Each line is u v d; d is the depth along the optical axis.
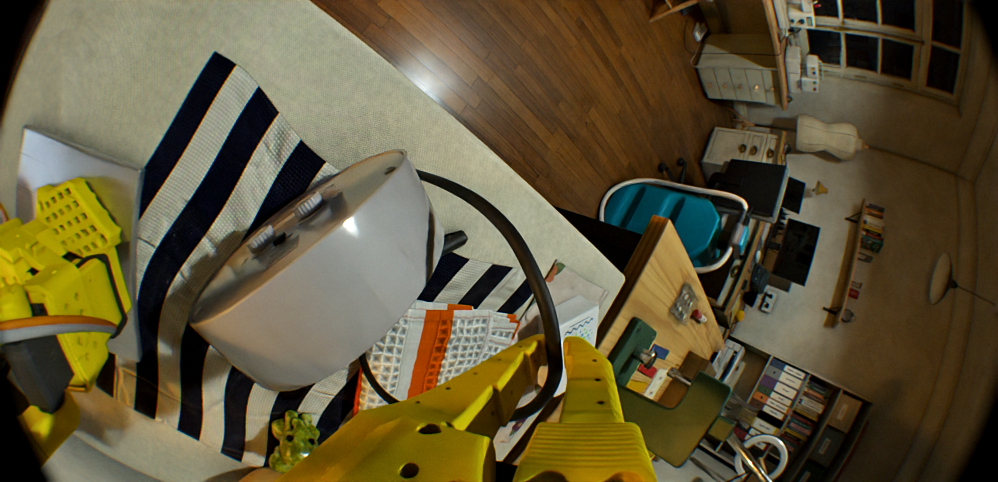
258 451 0.190
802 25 1.141
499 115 1.256
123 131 0.094
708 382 0.368
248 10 0.125
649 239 0.475
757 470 0.254
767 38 1.613
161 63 0.100
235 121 0.144
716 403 0.343
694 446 0.330
